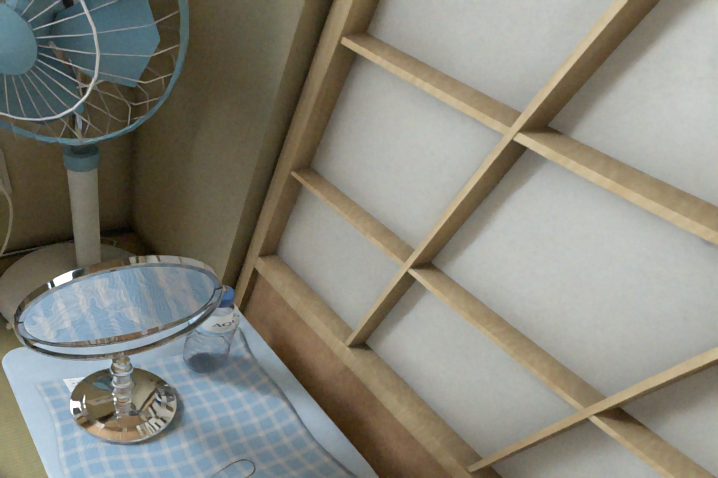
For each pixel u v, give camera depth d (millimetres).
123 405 779
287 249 894
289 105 702
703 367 427
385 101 611
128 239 1361
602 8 416
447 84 523
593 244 474
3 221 1255
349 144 683
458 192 569
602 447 537
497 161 496
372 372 766
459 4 504
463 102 501
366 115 642
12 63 657
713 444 456
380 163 649
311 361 921
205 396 811
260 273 939
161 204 1156
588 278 487
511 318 569
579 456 562
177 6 815
